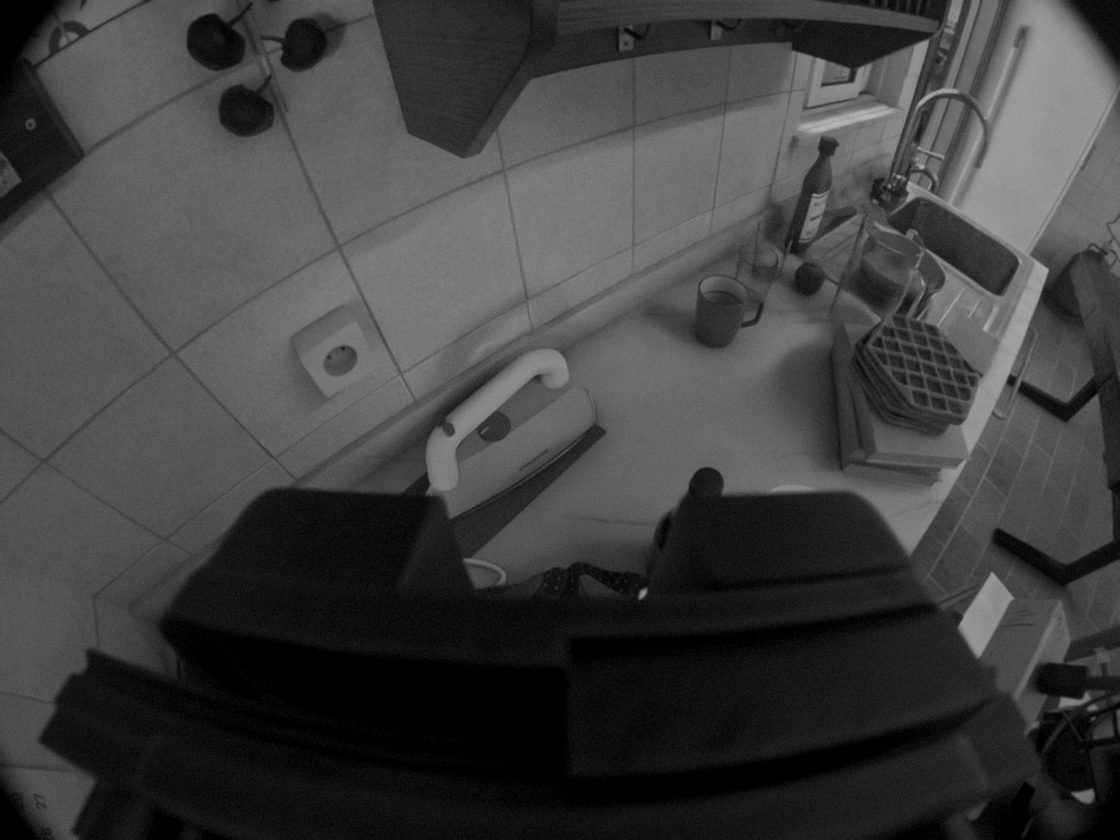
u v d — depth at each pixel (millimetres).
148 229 273
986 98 1251
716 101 574
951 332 697
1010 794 108
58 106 164
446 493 546
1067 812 75
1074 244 1772
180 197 278
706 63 511
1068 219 1731
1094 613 1045
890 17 305
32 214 193
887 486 558
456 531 577
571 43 378
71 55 150
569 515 582
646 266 754
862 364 541
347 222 402
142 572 464
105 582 425
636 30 402
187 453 429
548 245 593
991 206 1534
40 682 265
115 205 241
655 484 596
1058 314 1930
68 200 210
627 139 539
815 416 633
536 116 444
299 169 335
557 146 489
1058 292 1873
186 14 187
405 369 582
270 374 451
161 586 486
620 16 191
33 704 242
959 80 1230
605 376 702
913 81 878
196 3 186
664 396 673
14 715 213
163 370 357
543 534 570
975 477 1453
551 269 627
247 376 432
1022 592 1169
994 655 118
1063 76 908
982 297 774
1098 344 953
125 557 433
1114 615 1013
